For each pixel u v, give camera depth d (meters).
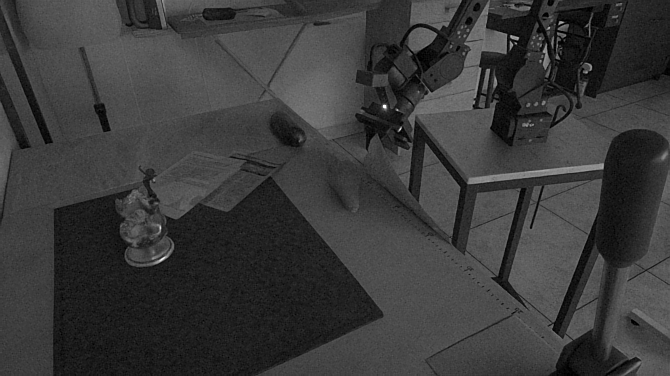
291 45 2.231
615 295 0.256
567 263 1.878
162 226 0.719
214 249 0.751
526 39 0.899
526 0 2.816
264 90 2.280
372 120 0.866
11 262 0.735
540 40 0.899
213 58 2.285
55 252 0.749
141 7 2.018
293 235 0.781
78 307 0.646
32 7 1.517
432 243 0.764
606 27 3.197
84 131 2.156
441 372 0.555
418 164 1.193
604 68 3.293
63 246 0.762
